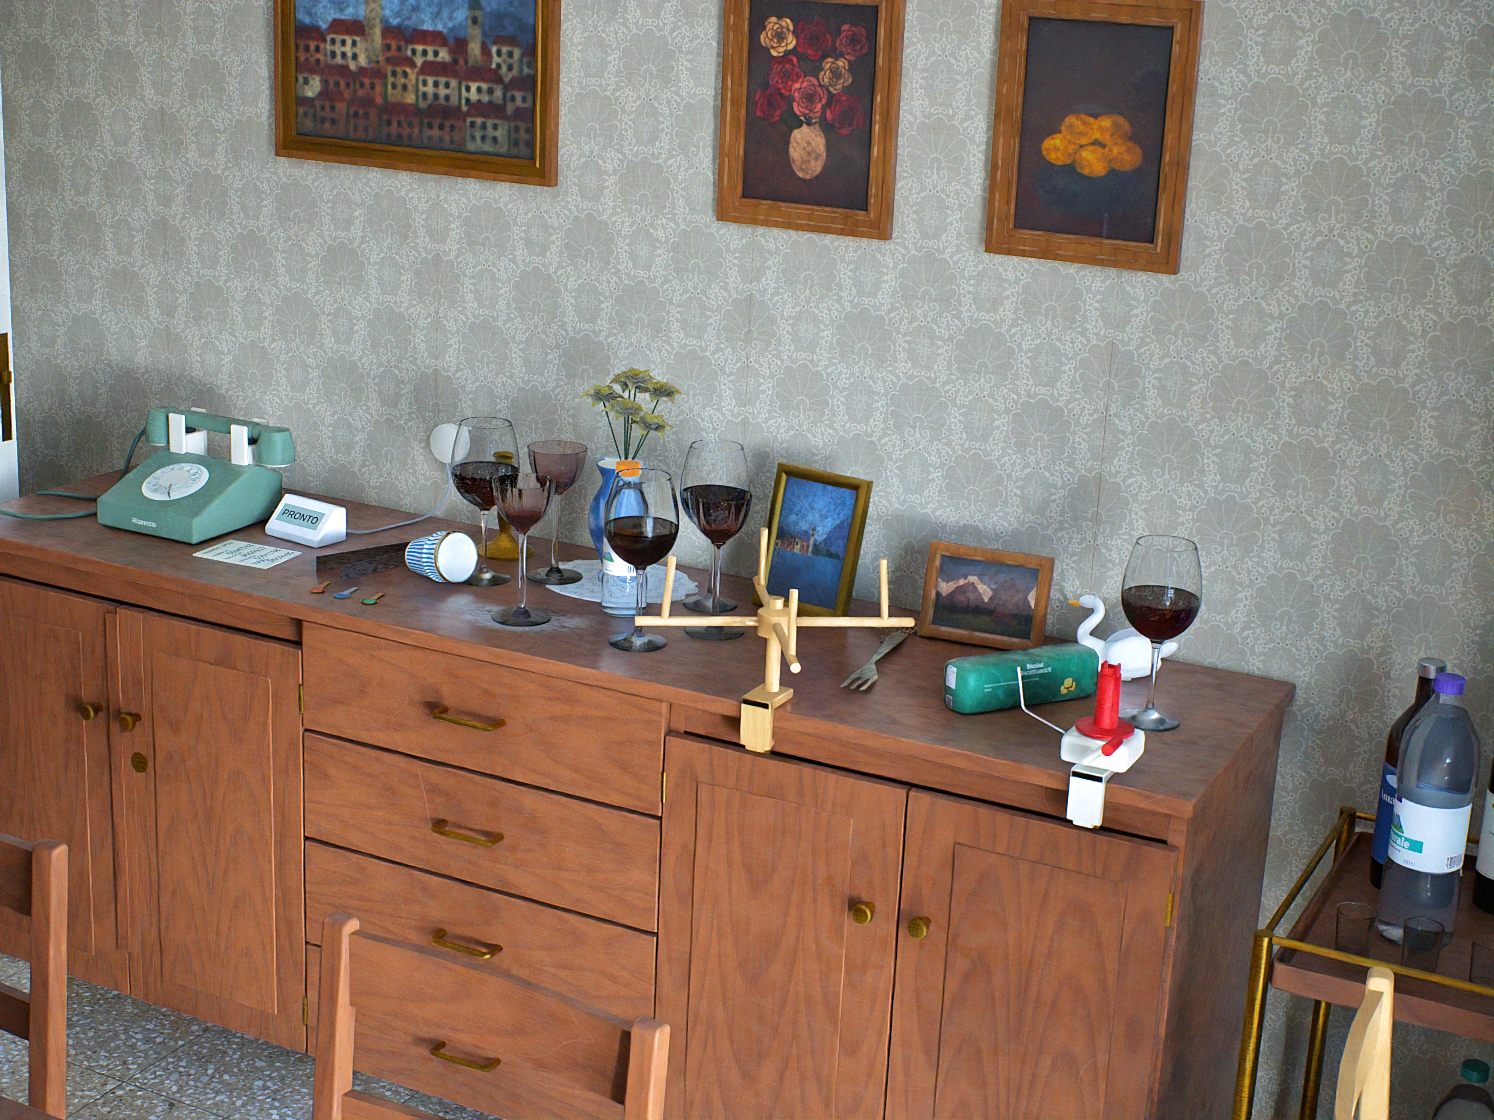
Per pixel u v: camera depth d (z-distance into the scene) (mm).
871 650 2926
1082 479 2961
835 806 2700
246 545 3244
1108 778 2522
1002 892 2619
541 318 3291
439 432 3394
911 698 2756
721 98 3053
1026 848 2595
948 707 2721
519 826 2928
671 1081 2911
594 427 3292
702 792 2780
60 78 3607
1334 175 2720
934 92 2931
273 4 3357
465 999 2049
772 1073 2830
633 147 3155
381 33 3294
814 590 3041
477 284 3328
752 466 3185
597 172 3191
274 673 3062
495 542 3266
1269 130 2744
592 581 3161
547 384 3312
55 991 2248
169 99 3514
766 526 3079
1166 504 2916
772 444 3162
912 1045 2728
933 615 2983
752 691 2718
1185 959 2623
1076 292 2905
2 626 3281
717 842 2787
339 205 3411
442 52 3253
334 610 2981
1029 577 2939
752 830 2759
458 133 3273
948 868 2648
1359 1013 2033
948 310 2993
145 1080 3444
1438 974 2490
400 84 3300
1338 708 2872
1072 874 2572
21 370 3794
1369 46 2666
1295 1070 3015
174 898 3247
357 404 3482
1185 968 2631
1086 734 2525
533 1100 3026
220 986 3246
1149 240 2838
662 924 2859
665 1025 1928
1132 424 2912
